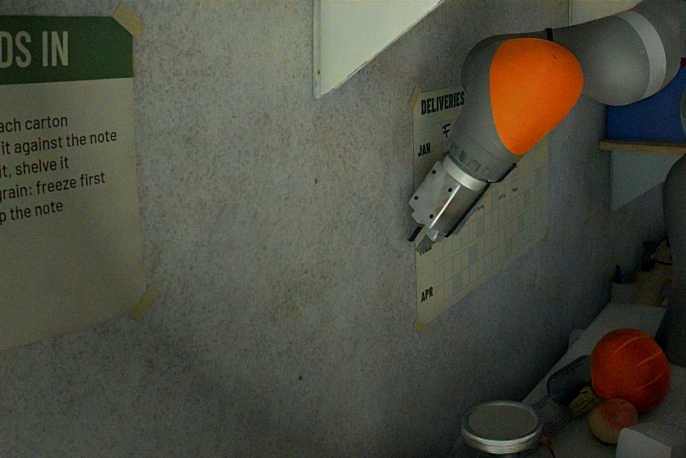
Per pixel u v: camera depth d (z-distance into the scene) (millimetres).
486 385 1222
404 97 999
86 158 537
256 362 707
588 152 1739
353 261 880
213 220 670
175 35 635
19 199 471
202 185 659
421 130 1036
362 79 909
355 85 895
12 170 468
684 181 1383
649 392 1096
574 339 1525
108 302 541
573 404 1142
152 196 602
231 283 686
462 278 1144
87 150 538
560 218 1564
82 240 525
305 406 774
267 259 738
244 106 717
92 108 546
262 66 744
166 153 620
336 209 853
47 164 500
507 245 1305
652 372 1105
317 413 793
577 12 1606
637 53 1011
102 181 550
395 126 977
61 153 514
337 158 859
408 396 984
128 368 551
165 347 595
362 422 876
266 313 730
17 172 472
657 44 1032
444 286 1089
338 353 841
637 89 1023
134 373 556
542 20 1466
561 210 1569
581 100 1689
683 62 1198
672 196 1399
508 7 1316
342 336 851
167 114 624
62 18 521
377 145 937
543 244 1472
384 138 952
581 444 1056
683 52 1177
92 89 547
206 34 671
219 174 681
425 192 967
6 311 442
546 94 915
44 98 502
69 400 482
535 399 1215
